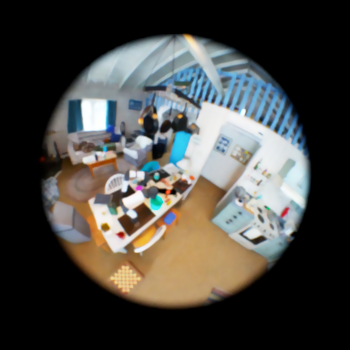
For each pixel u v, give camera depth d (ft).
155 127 2.570
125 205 2.254
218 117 5.431
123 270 2.260
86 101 6.282
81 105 5.915
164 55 4.984
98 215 2.822
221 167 10.185
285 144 3.230
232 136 8.272
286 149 3.262
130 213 2.692
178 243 4.865
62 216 1.977
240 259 4.199
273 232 3.326
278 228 3.586
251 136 4.350
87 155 7.670
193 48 1.685
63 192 4.428
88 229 3.497
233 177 9.591
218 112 5.291
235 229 5.279
